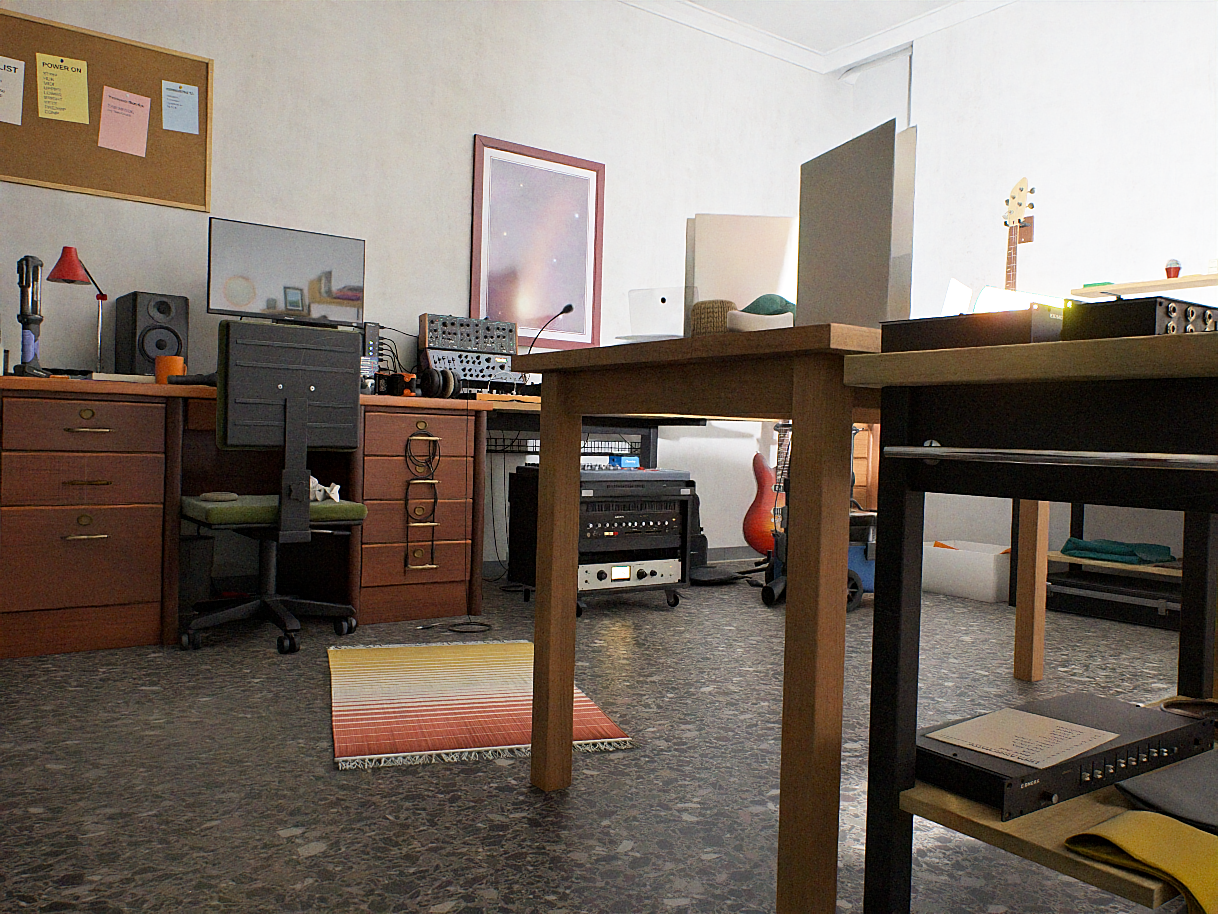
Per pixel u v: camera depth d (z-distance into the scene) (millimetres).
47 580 2599
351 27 3845
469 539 3364
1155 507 881
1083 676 2718
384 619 3181
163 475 2760
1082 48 4227
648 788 1749
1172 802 1053
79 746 1886
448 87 4099
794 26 5007
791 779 1237
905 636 1099
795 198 5347
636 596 3863
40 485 2582
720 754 1951
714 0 4738
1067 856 942
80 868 1371
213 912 1258
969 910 1324
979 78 4636
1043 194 4364
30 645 2591
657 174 4774
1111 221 4114
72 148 3280
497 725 2079
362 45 3874
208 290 3201
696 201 4927
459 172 4142
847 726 2170
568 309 4126
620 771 1834
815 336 1162
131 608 2733
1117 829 958
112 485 2684
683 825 1587
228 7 3570
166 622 2766
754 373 1328
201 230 3540
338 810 1607
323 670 2534
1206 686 1561
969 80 4680
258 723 2065
